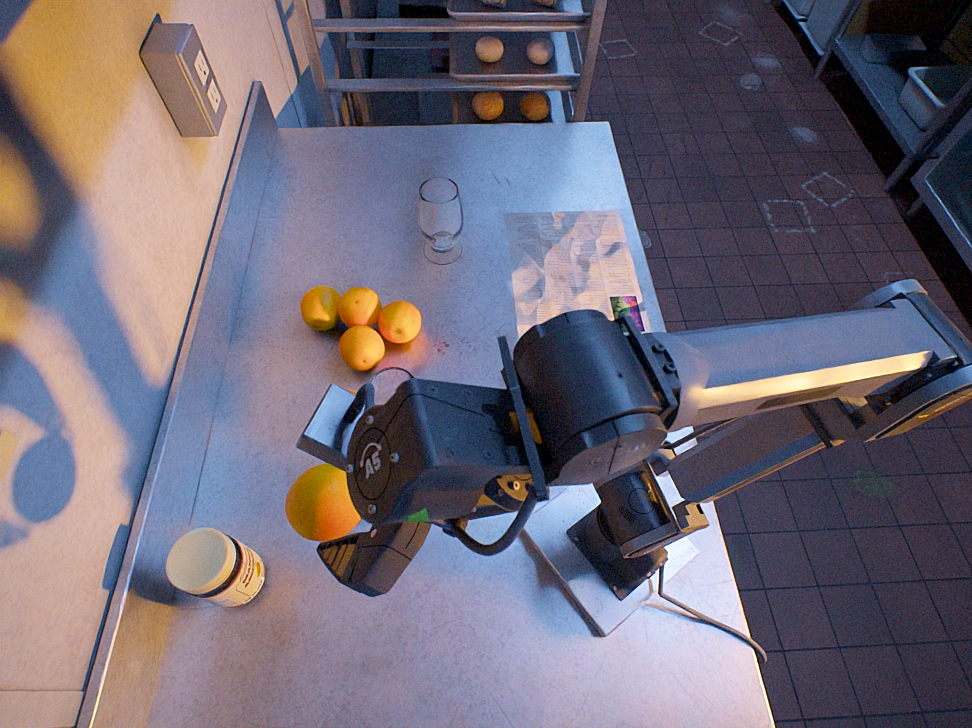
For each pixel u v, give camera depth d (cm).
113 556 57.3
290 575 66.9
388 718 59.4
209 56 84.7
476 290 90.3
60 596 49.7
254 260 92.9
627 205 101.1
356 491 28.1
